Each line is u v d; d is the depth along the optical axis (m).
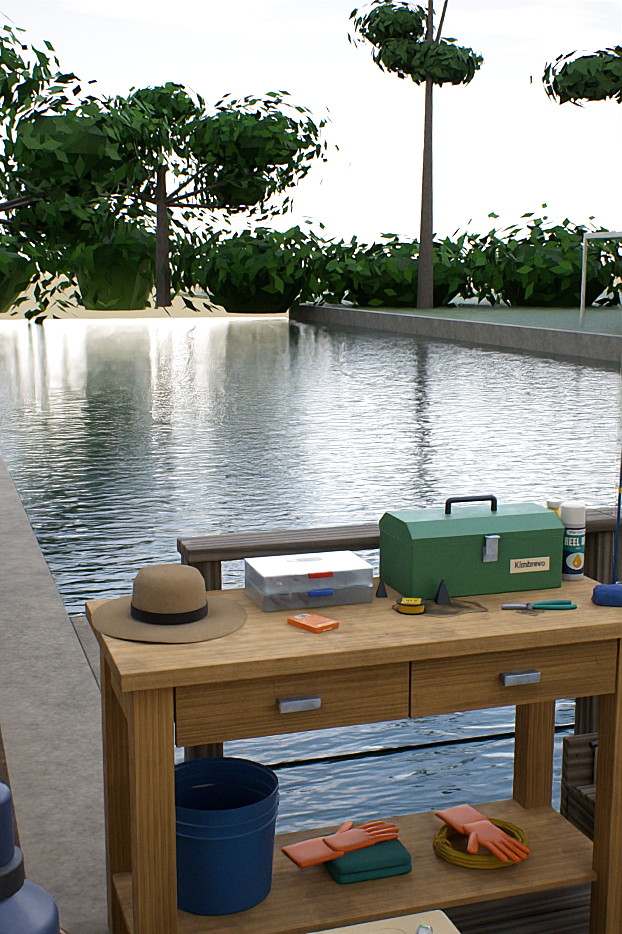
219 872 2.681
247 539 3.034
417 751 5.446
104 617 2.688
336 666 2.485
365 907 2.745
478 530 2.890
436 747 5.492
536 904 3.093
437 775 5.188
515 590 2.939
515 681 2.646
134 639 2.535
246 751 5.407
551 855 2.991
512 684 2.644
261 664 2.430
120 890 2.818
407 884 2.848
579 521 3.021
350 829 3.127
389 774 5.197
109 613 2.712
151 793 2.443
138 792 2.434
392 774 5.197
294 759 5.320
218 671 2.403
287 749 5.431
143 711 2.408
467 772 5.220
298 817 4.788
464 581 2.889
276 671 2.443
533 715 3.206
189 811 2.652
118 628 2.611
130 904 2.756
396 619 2.709
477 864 2.919
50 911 0.698
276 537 3.058
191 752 3.046
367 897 2.789
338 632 2.611
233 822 2.661
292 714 2.517
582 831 3.326
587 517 3.313
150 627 2.605
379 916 2.724
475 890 2.821
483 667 2.647
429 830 3.122
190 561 2.932
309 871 2.908
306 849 2.907
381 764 5.302
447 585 2.876
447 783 5.108
